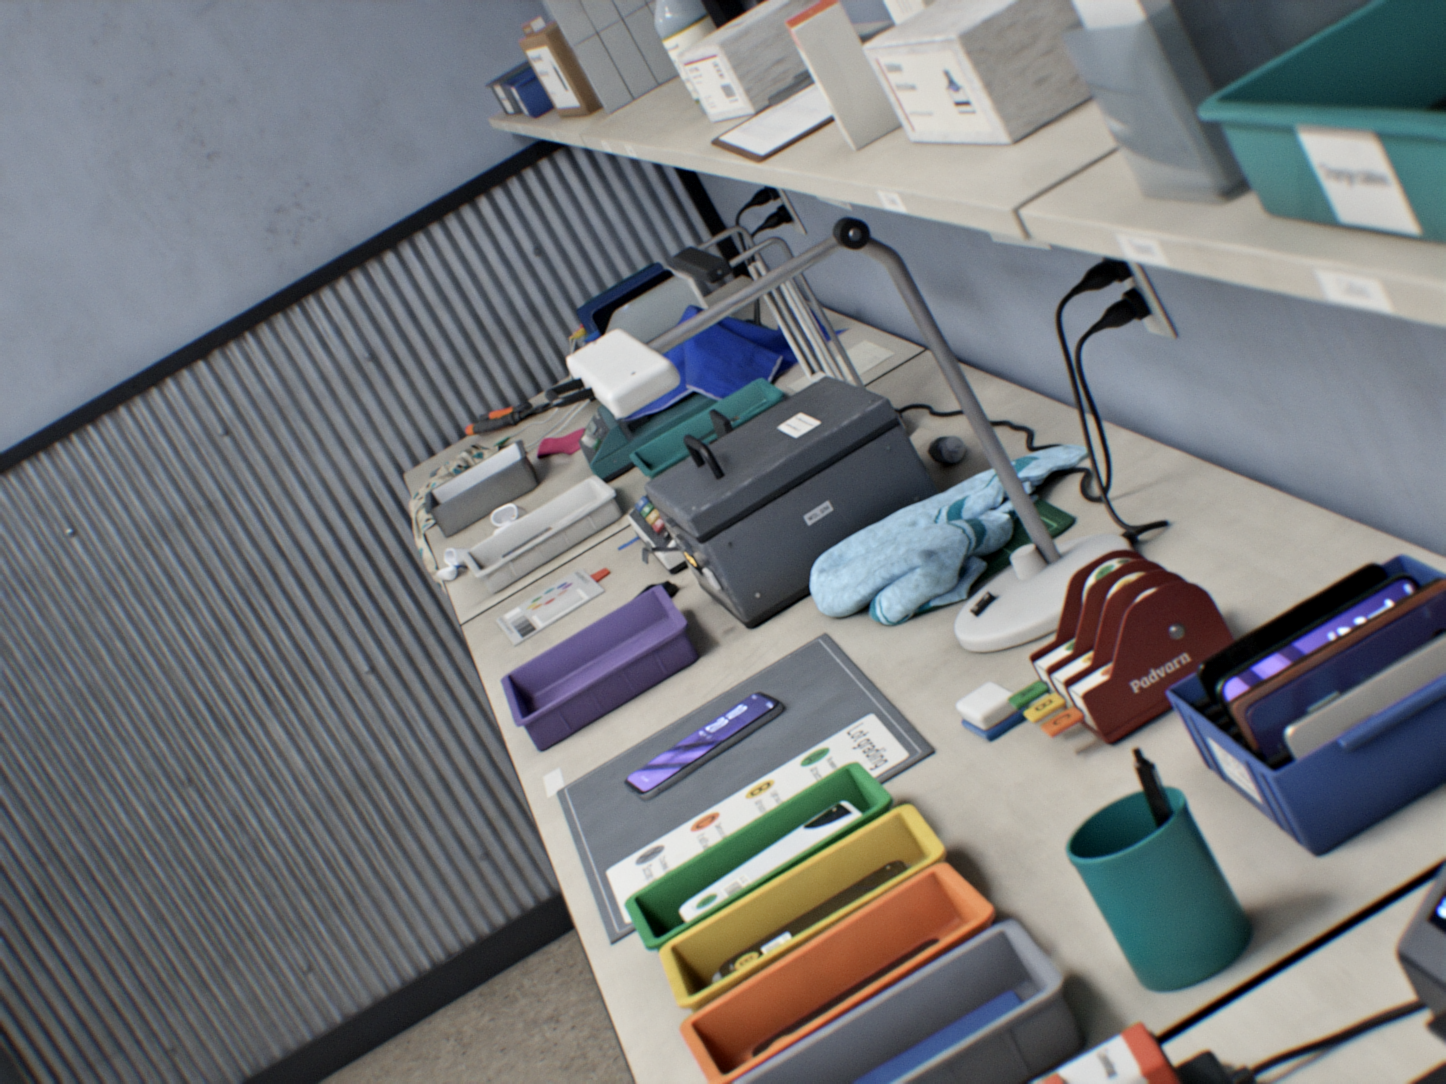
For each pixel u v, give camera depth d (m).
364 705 4.725
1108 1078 1.382
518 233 4.626
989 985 1.637
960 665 2.242
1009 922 1.634
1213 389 2.321
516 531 3.558
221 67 4.507
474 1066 4.507
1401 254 0.955
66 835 4.674
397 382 4.635
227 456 4.609
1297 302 1.977
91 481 4.576
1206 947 1.533
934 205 1.580
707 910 1.911
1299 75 1.097
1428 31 1.102
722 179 4.391
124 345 4.561
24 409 4.552
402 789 4.762
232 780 4.707
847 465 2.644
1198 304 2.221
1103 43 1.226
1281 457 2.240
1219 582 2.103
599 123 3.271
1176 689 1.790
